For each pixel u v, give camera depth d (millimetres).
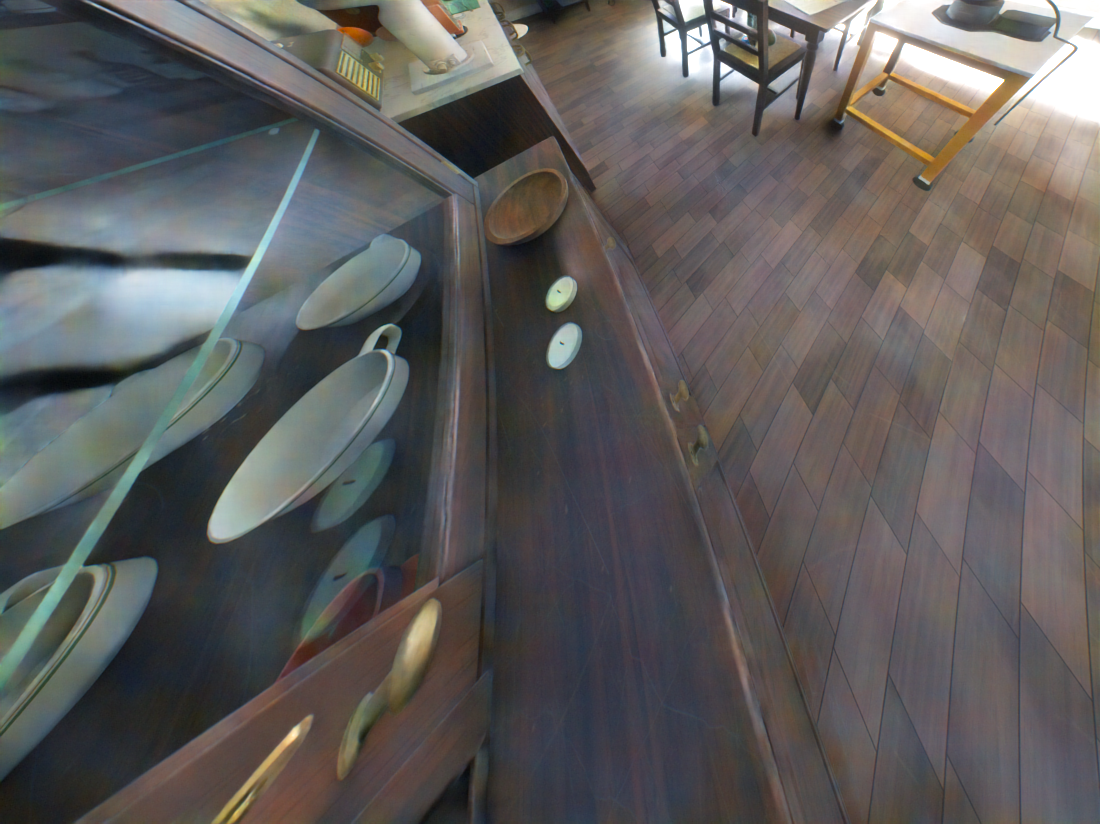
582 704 285
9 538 388
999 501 827
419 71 914
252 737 195
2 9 307
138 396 406
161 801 176
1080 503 835
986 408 916
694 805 266
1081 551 799
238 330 473
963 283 1111
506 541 329
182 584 345
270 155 418
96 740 312
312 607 321
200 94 368
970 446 874
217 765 187
